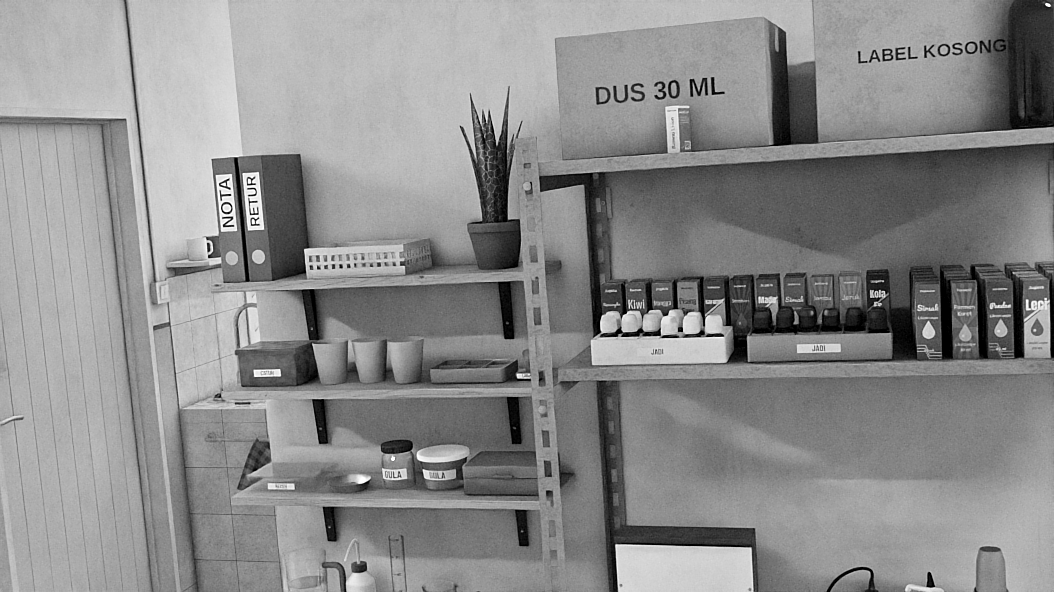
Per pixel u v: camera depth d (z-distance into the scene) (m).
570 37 1.940
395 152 2.464
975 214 2.175
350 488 2.408
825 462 2.308
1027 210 2.150
